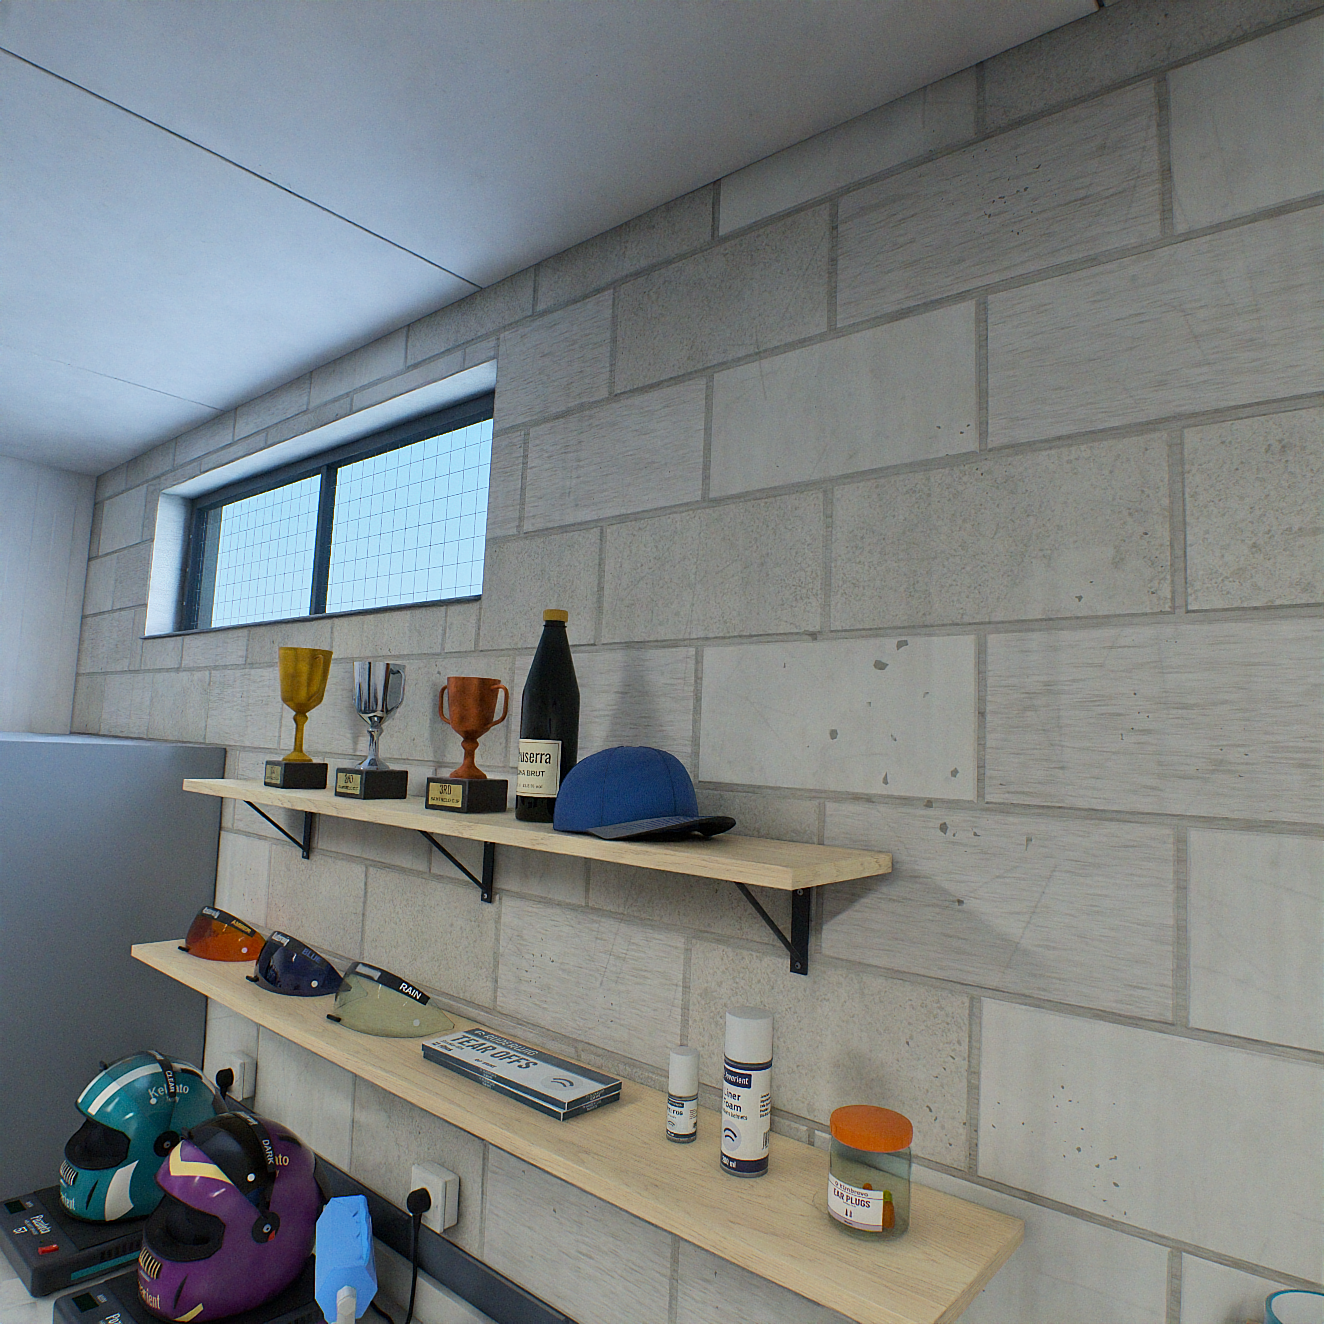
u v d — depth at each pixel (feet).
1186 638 2.846
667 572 4.317
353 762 5.948
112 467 9.726
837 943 3.538
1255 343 2.792
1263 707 2.688
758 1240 2.785
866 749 3.542
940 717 3.357
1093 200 3.169
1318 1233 2.451
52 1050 6.155
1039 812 3.100
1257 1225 2.548
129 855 6.599
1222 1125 2.637
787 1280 2.649
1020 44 3.405
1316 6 2.757
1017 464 3.264
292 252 5.175
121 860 6.555
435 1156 5.002
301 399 6.977
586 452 4.775
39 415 8.110
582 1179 3.220
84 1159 5.296
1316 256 2.701
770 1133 3.594
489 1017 4.824
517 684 4.943
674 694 4.208
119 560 9.320
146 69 3.707
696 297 4.375
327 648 6.318
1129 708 2.935
